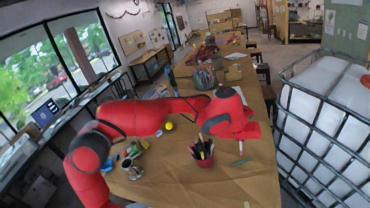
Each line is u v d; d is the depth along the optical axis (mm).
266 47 4892
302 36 4467
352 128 471
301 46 4300
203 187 685
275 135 1129
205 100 519
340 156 553
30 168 1506
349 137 489
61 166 2134
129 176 829
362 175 412
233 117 469
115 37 3726
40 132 1881
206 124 448
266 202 525
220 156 817
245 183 637
